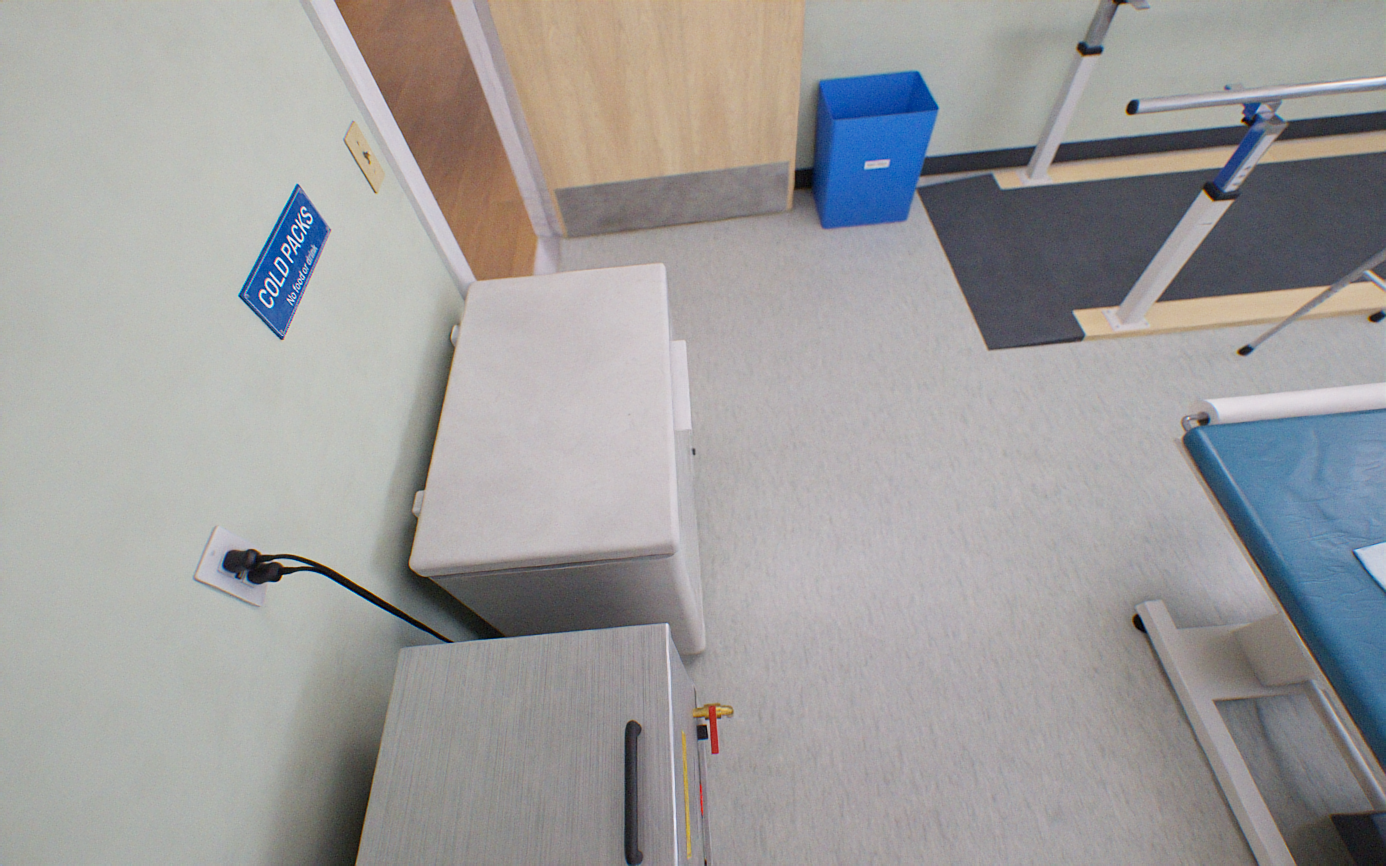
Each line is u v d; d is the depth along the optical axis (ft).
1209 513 6.165
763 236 9.025
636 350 4.211
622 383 4.052
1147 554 5.966
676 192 8.795
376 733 3.373
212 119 2.625
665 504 3.521
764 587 6.015
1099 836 4.732
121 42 2.230
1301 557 3.839
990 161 9.490
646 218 9.107
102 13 2.166
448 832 2.434
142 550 2.122
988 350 7.531
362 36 13.825
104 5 2.177
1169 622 5.331
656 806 2.440
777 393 7.362
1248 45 8.302
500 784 2.518
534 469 3.712
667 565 3.662
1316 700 4.867
